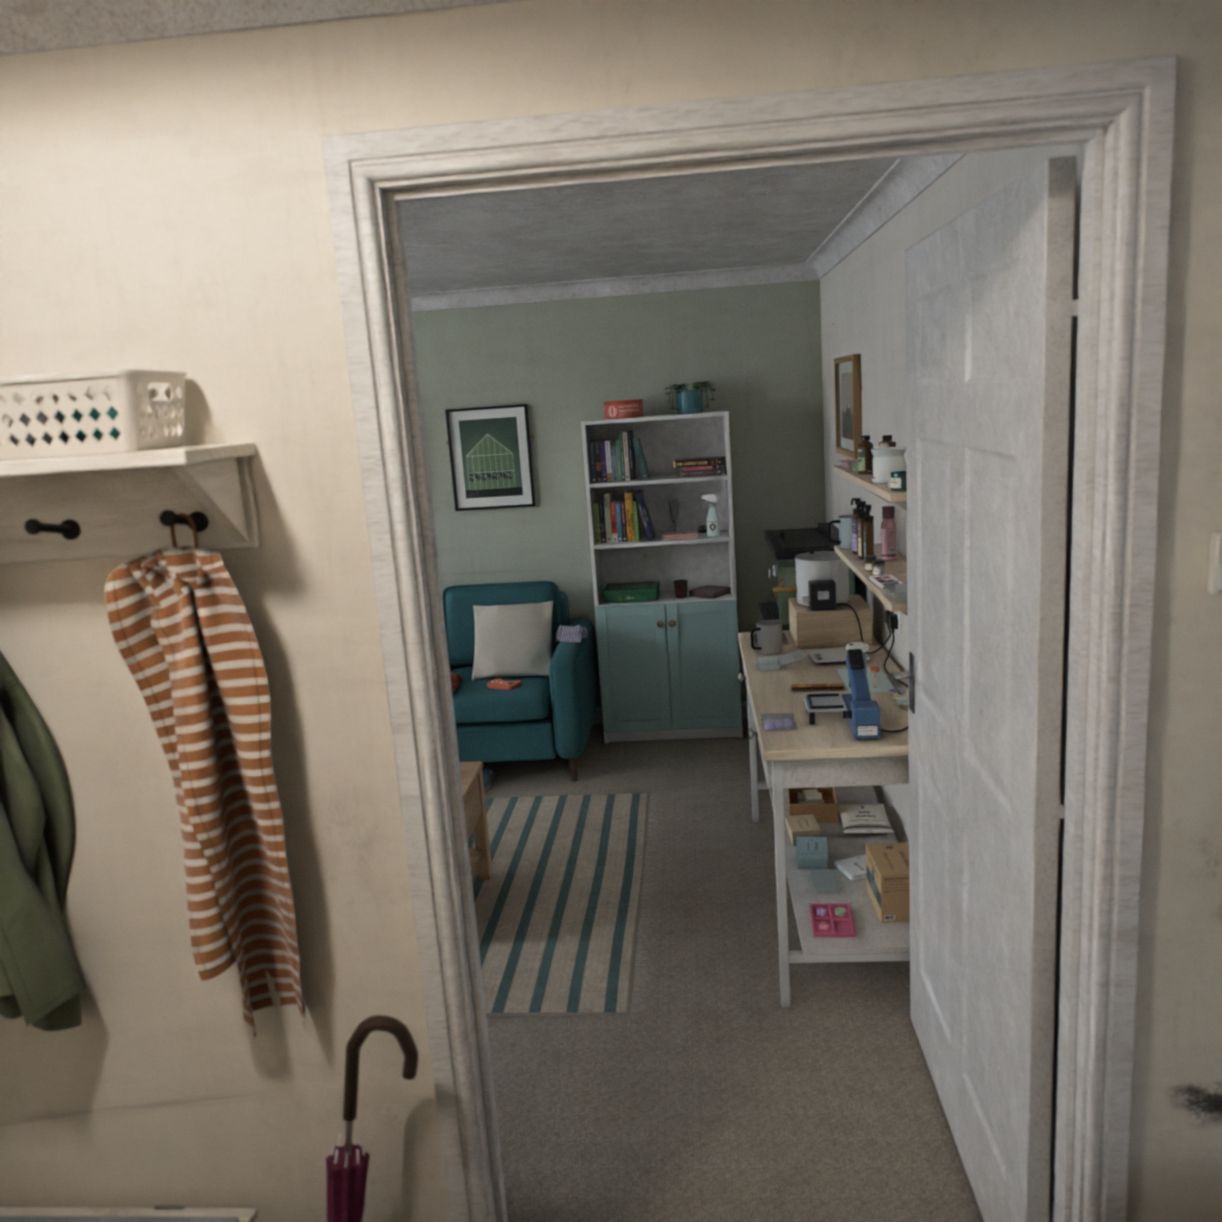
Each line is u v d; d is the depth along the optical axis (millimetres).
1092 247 1267
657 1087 2496
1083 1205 1524
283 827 1410
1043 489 1475
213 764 1377
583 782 4522
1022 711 1611
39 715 1469
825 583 3522
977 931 1961
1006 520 1646
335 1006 1551
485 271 4239
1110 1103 1467
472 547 5170
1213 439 1278
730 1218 2086
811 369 4856
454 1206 1593
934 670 2209
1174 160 1213
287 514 1391
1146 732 1347
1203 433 1277
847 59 1217
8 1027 1605
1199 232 1228
